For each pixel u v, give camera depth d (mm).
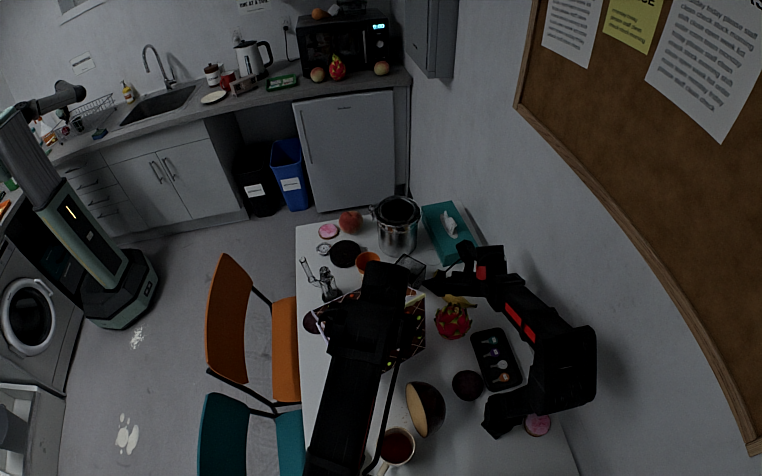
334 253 1017
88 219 1317
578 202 576
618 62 381
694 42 246
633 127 390
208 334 806
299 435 942
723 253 275
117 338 1592
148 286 1710
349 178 2023
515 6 609
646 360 432
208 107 1500
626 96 387
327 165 1916
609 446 519
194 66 1787
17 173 861
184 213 1978
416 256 1036
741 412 229
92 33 1362
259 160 2208
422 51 1050
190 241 2106
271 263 1965
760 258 222
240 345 948
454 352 822
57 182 1103
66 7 1178
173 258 2006
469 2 812
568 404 377
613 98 414
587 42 429
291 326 1209
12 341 992
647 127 364
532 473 609
